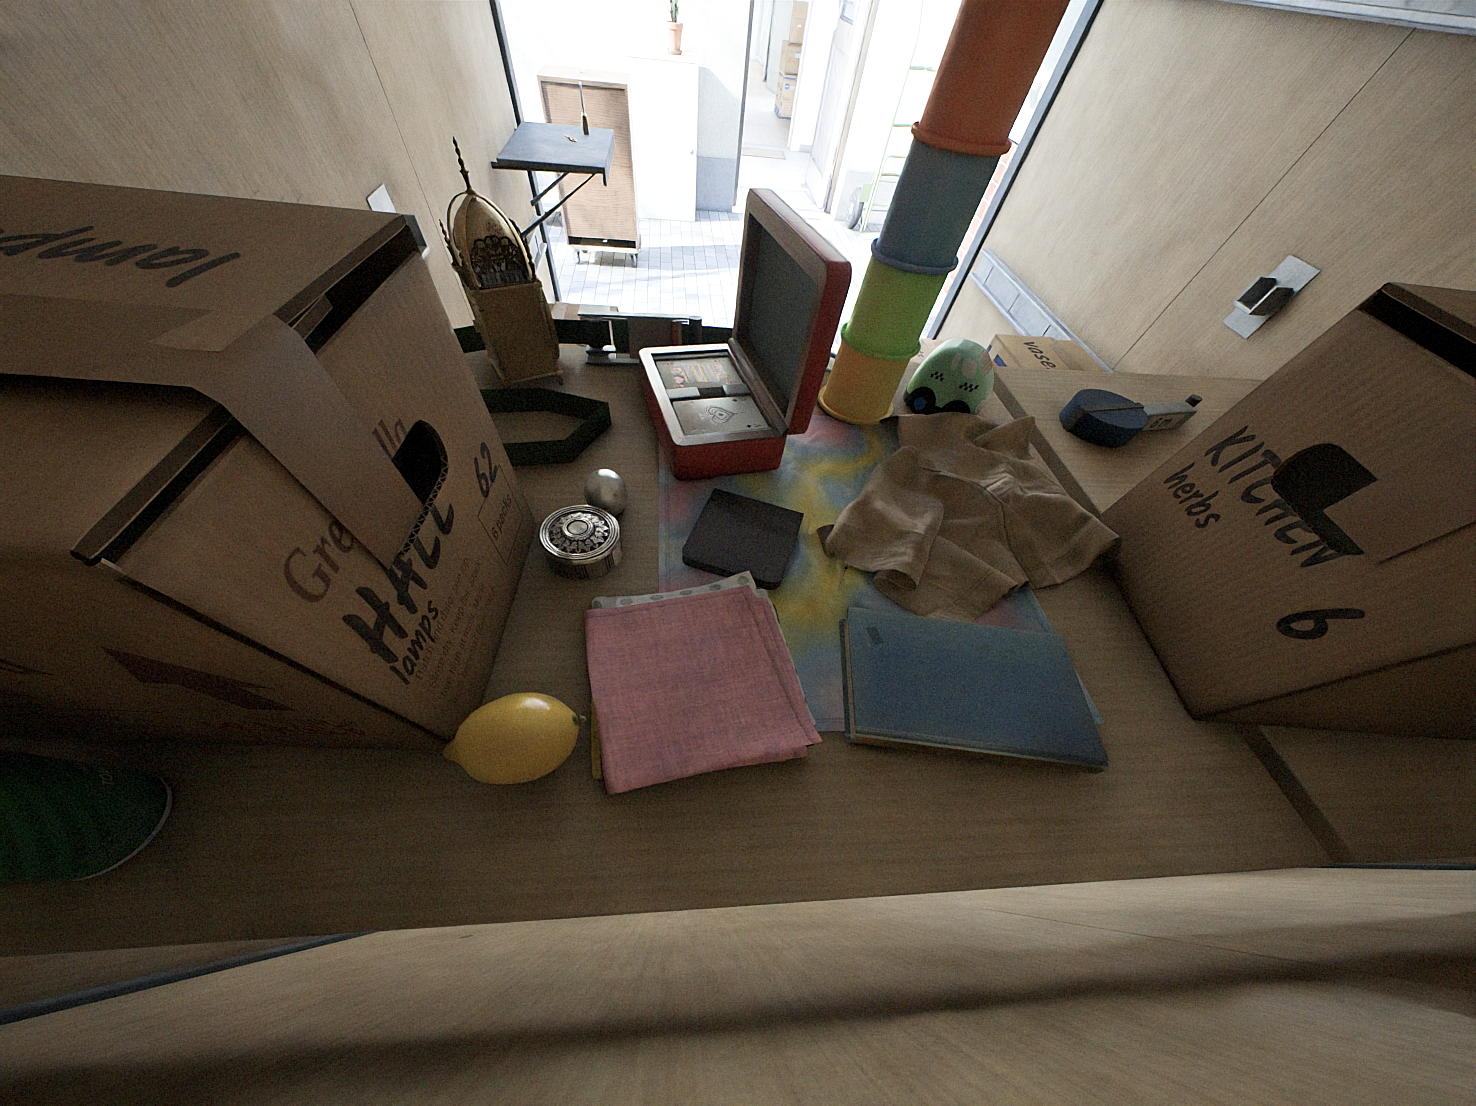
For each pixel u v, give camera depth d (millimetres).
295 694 172
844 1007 254
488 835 245
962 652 306
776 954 395
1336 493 278
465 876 234
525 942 526
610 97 2337
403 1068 206
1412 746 318
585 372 499
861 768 280
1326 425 258
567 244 2877
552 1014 269
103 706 193
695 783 268
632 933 549
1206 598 312
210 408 121
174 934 213
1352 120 842
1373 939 337
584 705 289
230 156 499
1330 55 868
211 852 231
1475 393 208
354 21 705
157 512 149
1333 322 871
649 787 265
